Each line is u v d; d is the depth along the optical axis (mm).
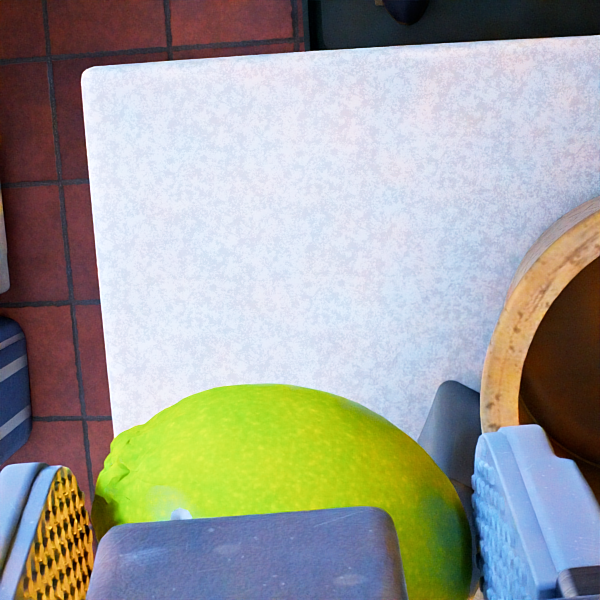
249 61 359
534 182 354
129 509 180
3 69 1298
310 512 113
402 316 369
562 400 366
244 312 375
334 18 1233
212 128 364
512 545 157
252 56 361
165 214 372
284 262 370
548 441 176
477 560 195
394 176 360
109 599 102
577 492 160
